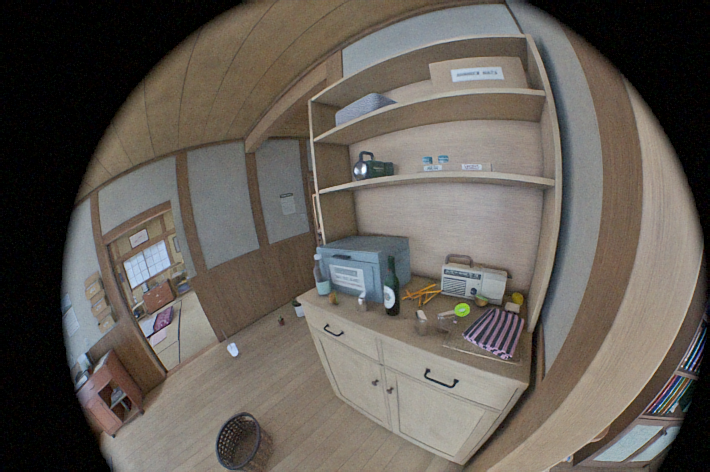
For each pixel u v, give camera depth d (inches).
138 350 37.28
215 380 56.72
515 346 19.35
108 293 22.01
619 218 4.38
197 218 57.80
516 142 18.96
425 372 23.34
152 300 114.16
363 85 21.68
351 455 38.16
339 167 35.75
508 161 21.31
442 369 22.25
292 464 34.34
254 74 21.60
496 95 11.94
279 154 81.27
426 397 27.19
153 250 114.96
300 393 55.87
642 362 3.55
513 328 21.76
